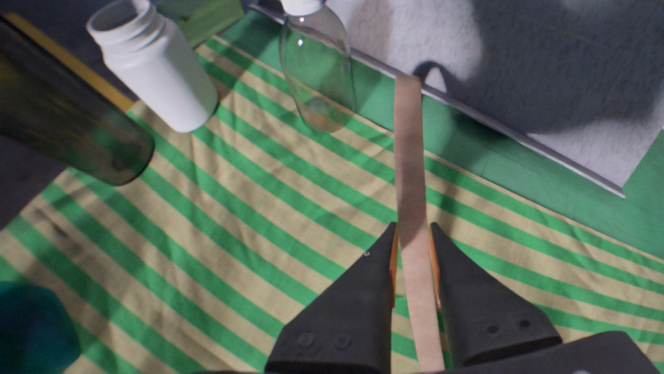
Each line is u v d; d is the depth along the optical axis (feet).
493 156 0.745
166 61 0.246
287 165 0.476
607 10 0.616
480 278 0.309
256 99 0.487
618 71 0.688
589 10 0.618
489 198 0.677
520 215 0.693
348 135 0.579
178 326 0.226
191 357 0.220
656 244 0.870
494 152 0.753
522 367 0.171
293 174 0.476
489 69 0.692
